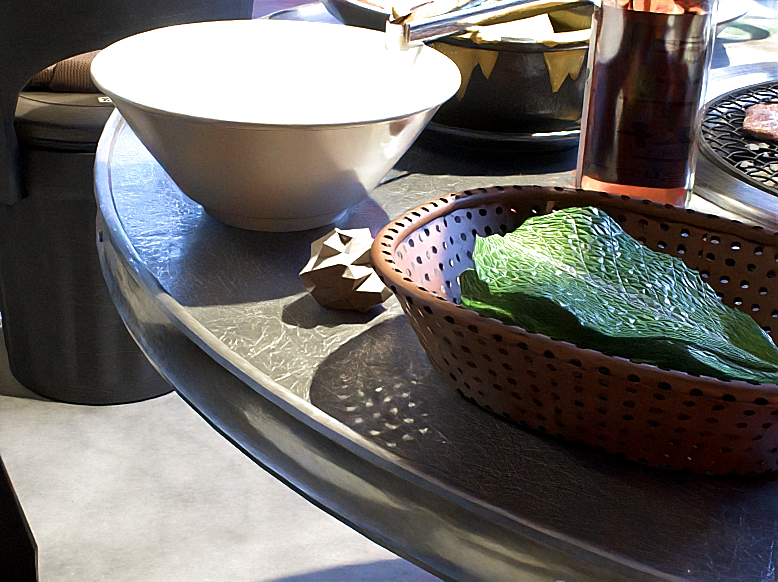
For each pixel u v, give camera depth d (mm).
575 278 600
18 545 937
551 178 840
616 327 566
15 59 1714
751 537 505
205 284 681
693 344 558
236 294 673
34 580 947
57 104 1812
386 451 538
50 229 1851
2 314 2015
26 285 1910
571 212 637
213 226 749
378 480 542
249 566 1649
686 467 547
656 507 520
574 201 668
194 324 629
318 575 1639
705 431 523
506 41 832
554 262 611
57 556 1650
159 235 734
